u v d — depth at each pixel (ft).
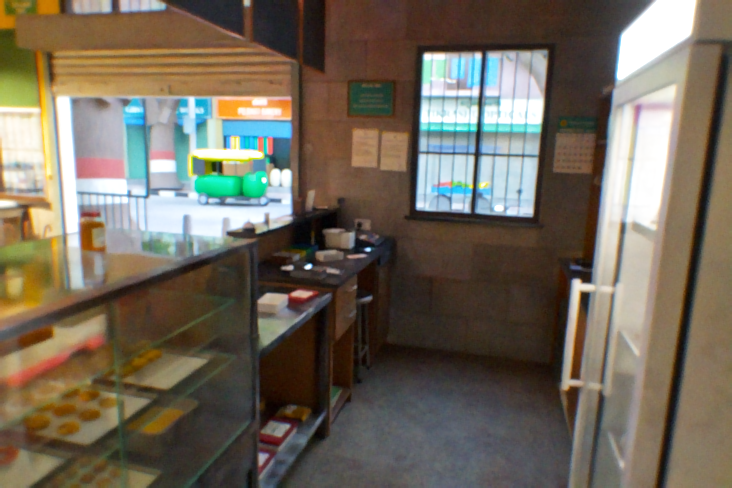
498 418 10.158
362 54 12.829
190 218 20.214
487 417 10.183
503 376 12.086
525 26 11.745
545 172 12.166
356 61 12.898
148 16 13.152
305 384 9.243
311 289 8.833
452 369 12.385
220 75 13.813
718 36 2.687
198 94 14.072
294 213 11.489
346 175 13.471
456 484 8.096
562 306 11.879
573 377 9.287
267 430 8.094
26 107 15.735
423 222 13.142
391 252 13.220
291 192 13.754
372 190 13.353
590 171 11.879
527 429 9.785
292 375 9.283
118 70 14.629
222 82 13.608
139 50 14.329
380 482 8.086
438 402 10.730
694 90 2.757
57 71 15.182
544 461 8.779
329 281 8.900
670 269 2.937
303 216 11.380
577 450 5.062
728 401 2.974
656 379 3.058
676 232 2.896
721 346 2.934
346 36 12.859
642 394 3.094
